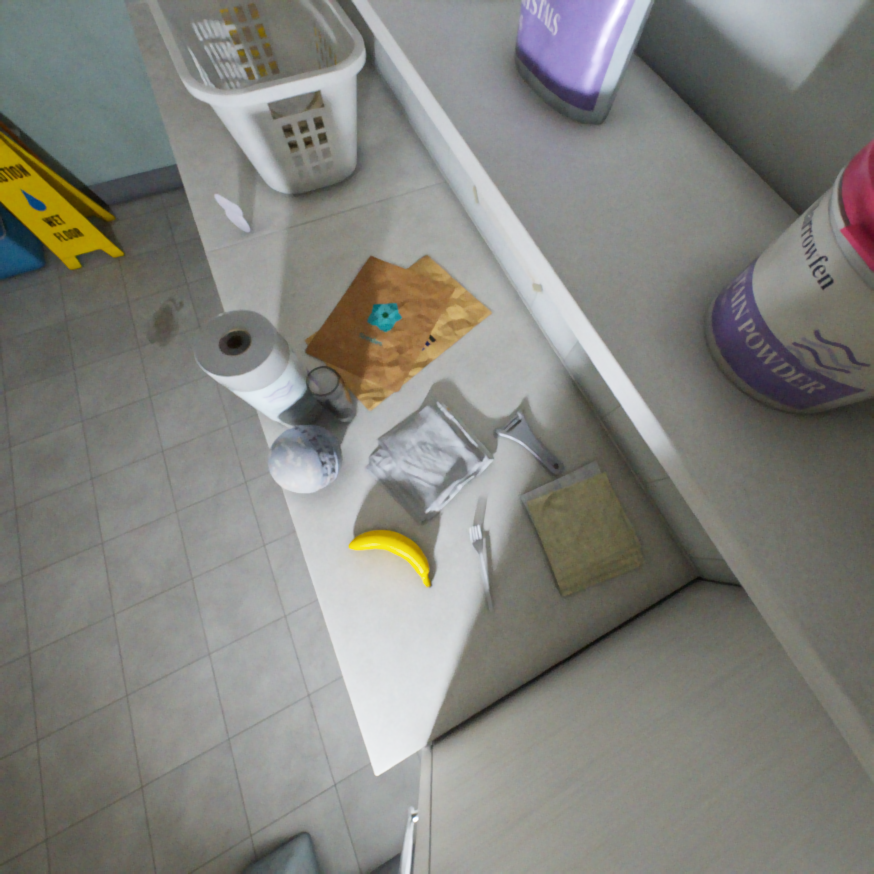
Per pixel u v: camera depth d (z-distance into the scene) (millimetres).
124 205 1988
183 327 1753
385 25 359
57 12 1378
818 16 251
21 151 1508
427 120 871
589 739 387
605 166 306
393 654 555
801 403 221
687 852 245
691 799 277
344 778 1213
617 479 666
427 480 634
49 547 1401
